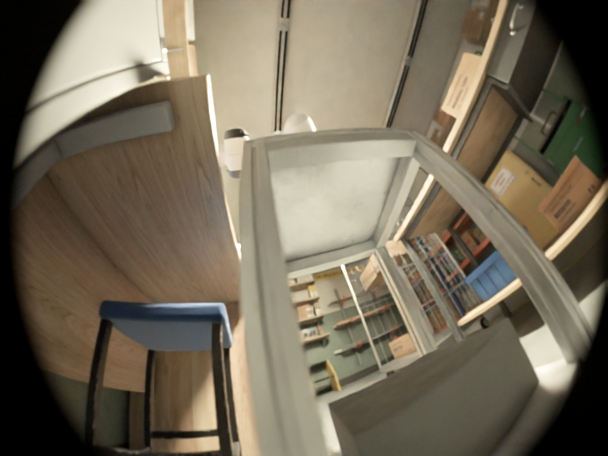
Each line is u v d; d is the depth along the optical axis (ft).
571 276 1.311
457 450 0.273
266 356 0.323
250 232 0.529
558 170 2.753
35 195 0.524
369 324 10.228
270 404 0.263
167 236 1.520
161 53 0.645
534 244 0.486
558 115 2.394
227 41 4.653
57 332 0.584
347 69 6.411
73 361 0.651
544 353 0.803
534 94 1.466
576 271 1.239
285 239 1.557
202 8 3.642
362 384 6.005
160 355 1.937
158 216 1.345
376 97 7.534
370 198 1.509
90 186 0.905
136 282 1.810
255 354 0.322
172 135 0.988
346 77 6.643
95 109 0.641
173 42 2.614
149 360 1.198
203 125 1.028
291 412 0.270
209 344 1.413
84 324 0.897
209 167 1.239
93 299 1.083
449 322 2.556
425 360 0.881
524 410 0.268
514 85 1.336
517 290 4.041
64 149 0.592
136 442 1.055
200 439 1.394
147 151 0.978
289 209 1.339
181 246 1.663
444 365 0.567
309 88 6.650
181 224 1.488
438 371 0.543
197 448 1.307
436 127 8.830
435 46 6.051
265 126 7.261
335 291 11.439
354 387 6.057
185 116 0.946
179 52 2.811
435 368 0.606
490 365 0.419
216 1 3.645
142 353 1.652
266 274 0.468
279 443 0.218
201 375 1.942
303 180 1.200
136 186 1.096
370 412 0.487
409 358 3.239
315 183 1.245
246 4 4.004
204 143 1.110
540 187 3.506
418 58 6.434
